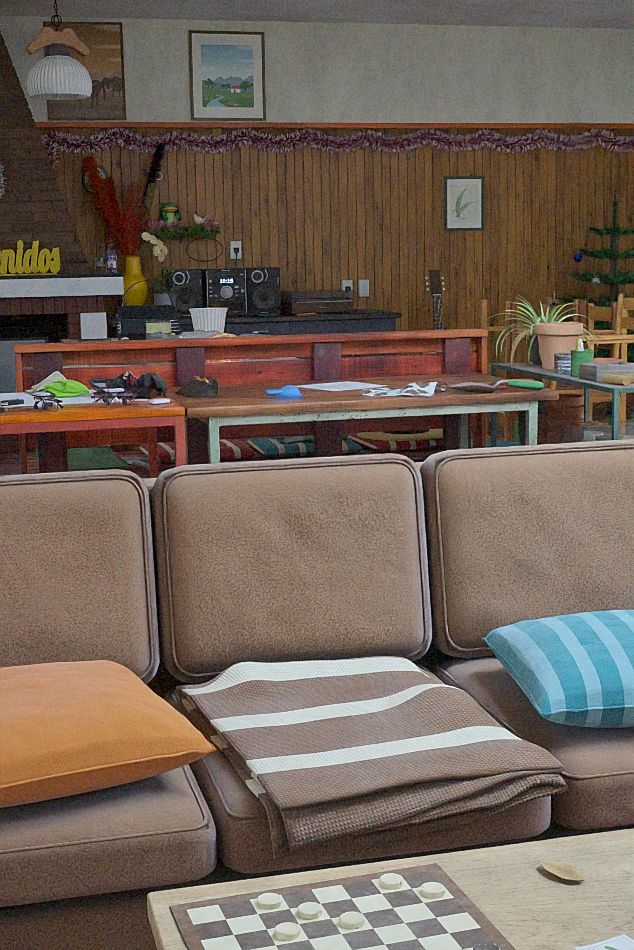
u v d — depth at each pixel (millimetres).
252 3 8356
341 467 2564
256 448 5246
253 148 9246
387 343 5074
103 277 8473
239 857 1961
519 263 9839
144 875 1922
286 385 4745
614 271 9329
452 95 9405
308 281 9478
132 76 8862
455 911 1590
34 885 1885
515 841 2134
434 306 9399
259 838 1957
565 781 2089
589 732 2212
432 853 2099
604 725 2176
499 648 2454
